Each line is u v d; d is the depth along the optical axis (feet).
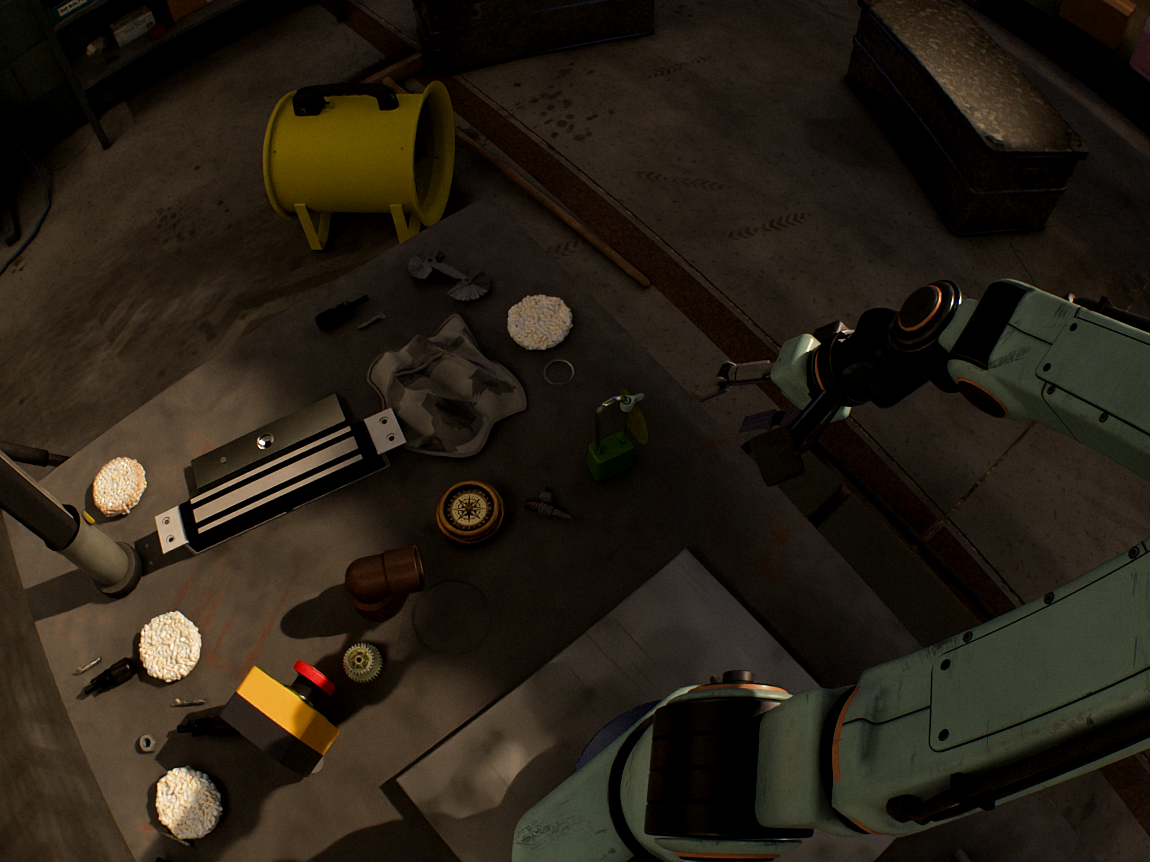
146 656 2.181
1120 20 7.340
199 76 8.433
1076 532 5.151
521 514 2.439
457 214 3.066
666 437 2.547
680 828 1.003
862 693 0.871
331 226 6.865
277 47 8.575
